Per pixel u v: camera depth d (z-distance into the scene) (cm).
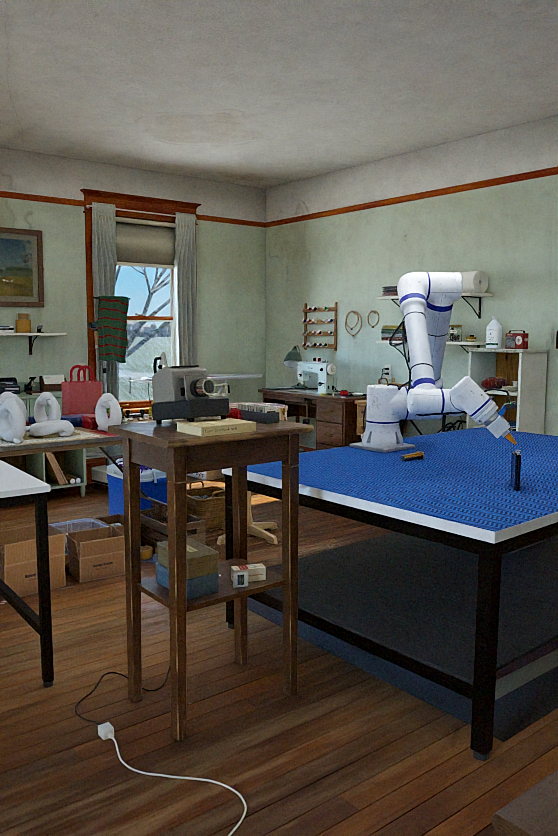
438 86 388.7
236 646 268.3
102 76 375.2
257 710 235.2
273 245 668.6
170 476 208.4
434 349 316.1
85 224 563.7
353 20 306.4
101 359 548.2
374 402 333.2
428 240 523.8
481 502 231.1
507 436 261.3
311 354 636.2
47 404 364.6
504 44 330.4
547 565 311.2
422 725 226.2
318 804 187.7
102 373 581.6
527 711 233.5
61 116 445.3
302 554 402.1
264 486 275.8
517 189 462.9
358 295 584.8
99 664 267.2
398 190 543.2
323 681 255.1
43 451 338.7
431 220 520.3
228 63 357.0
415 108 427.6
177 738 216.4
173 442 202.1
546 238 449.2
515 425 444.4
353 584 287.5
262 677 258.1
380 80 380.2
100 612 317.1
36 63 356.3
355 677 258.1
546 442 359.1
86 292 570.6
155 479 454.6
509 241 470.4
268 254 675.5
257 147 520.9
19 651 277.4
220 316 653.3
